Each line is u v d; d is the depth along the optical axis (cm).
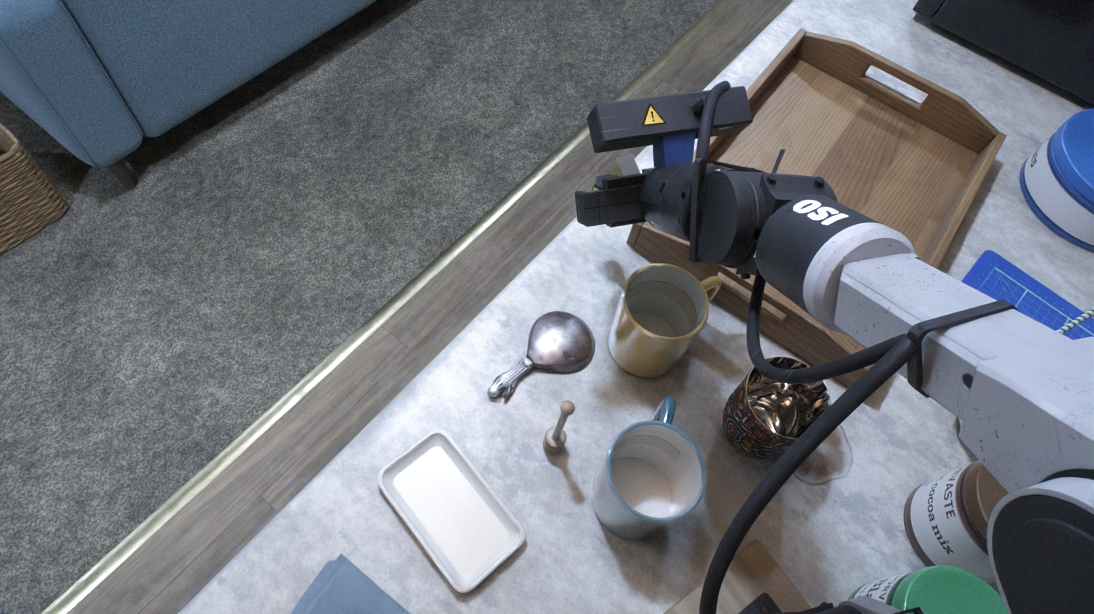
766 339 72.4
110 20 145.2
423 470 61.6
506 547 58.8
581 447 64.5
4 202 160.1
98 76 150.0
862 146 86.8
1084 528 19.8
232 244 175.7
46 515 140.0
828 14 101.1
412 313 170.6
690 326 66.5
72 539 138.2
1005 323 27.0
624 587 58.7
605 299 73.0
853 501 64.4
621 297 62.6
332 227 181.2
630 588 58.7
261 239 177.3
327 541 58.3
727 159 83.5
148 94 162.8
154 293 166.8
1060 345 25.4
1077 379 23.3
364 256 177.6
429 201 188.5
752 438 60.4
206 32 164.5
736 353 71.2
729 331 72.4
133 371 156.6
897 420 69.1
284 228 179.6
